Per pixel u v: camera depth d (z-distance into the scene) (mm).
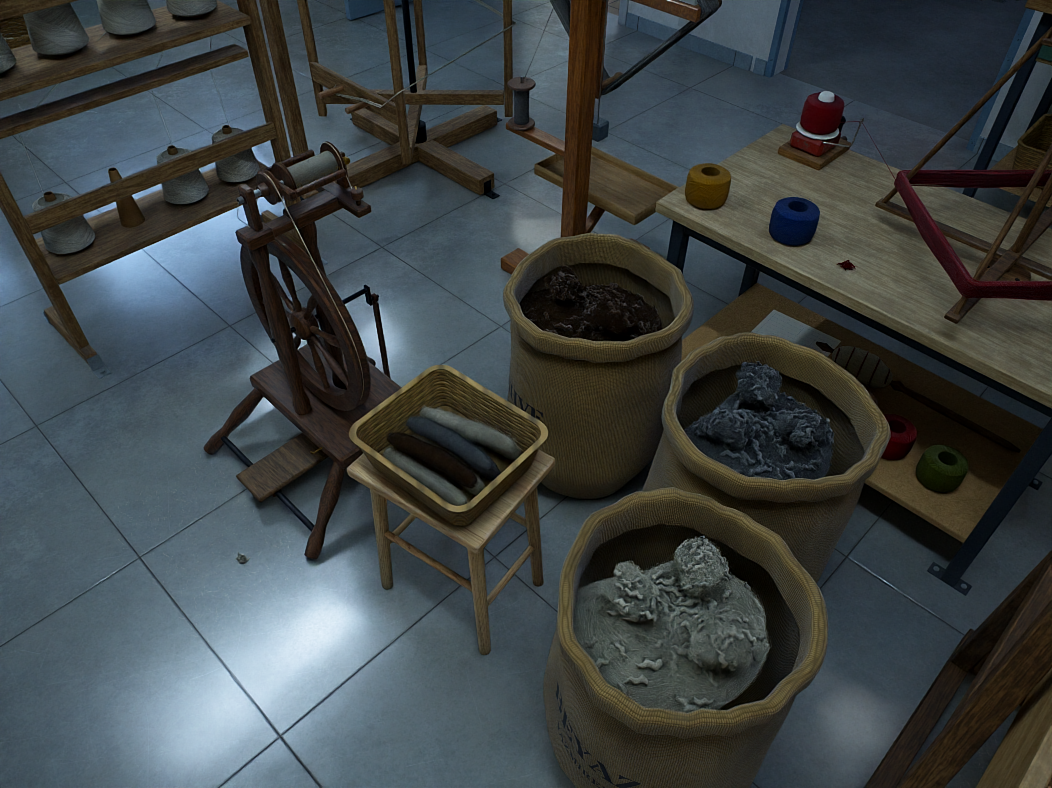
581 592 1327
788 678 1130
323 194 1686
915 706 1670
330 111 3513
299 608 1818
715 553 1302
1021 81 2544
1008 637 1064
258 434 2186
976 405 2061
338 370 1812
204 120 3447
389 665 1724
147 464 2109
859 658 1743
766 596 1407
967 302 1506
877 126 3453
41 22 1911
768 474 1482
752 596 1345
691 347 2209
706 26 3884
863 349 2208
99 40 2064
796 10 3640
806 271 1693
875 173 1976
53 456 2126
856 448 1603
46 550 1921
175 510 2006
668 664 1219
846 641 1771
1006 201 3041
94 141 3312
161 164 2234
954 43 4084
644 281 1907
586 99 2097
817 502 1430
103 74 3757
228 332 2480
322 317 1837
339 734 1621
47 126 3399
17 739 1609
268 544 1938
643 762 1192
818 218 1723
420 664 1726
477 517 1462
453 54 3944
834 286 1657
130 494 2040
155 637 1766
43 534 1953
